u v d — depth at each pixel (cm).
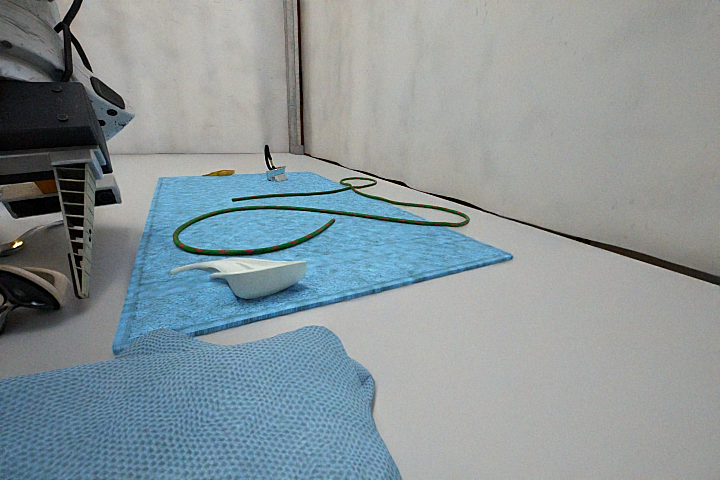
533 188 44.6
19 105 22.5
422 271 28.6
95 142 25.0
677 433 14.5
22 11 25.1
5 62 23.1
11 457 8.7
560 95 40.0
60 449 9.2
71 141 24.1
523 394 16.3
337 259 30.5
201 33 107.7
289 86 120.8
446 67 56.4
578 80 38.1
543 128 42.2
